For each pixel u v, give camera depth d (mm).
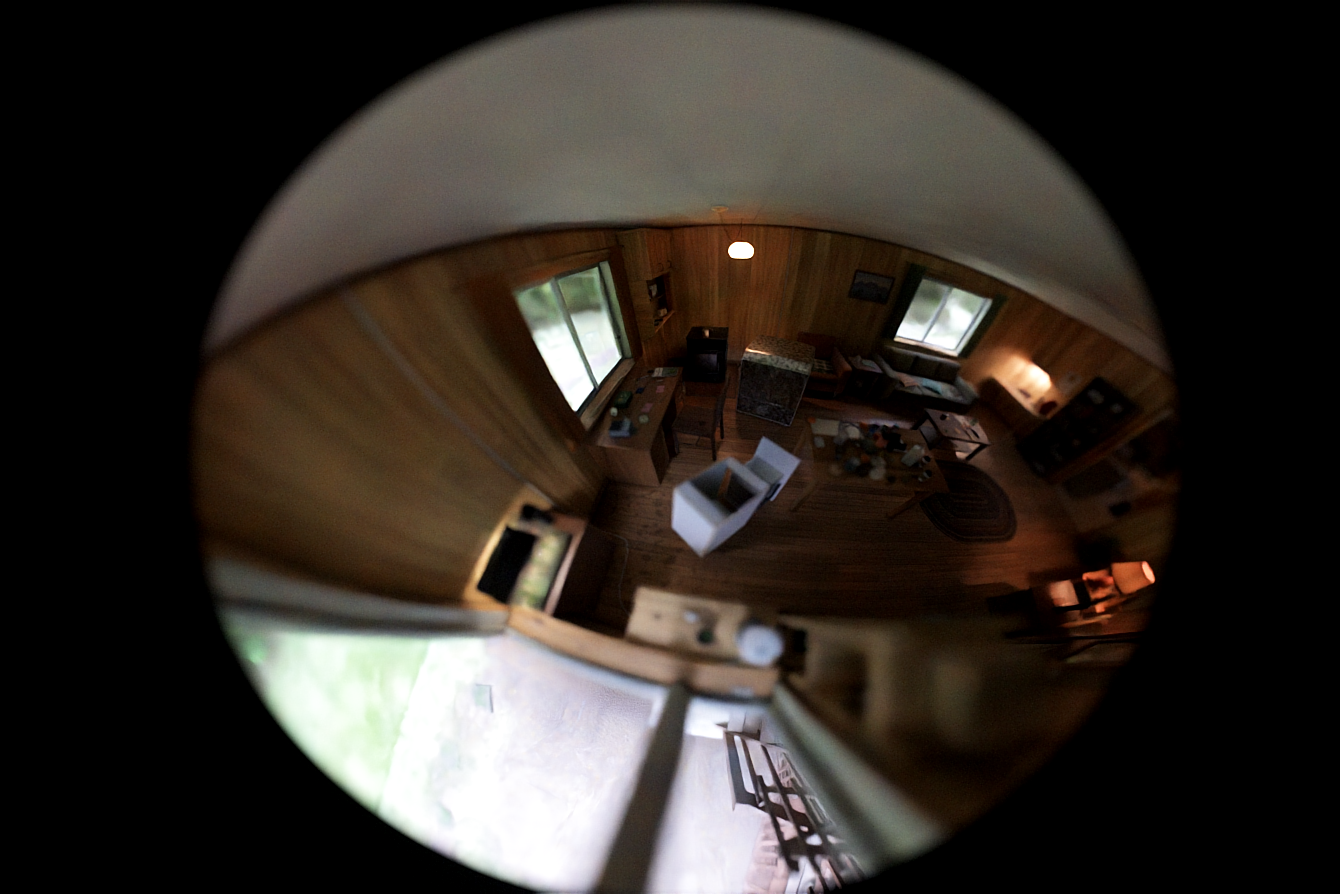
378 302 394
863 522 1912
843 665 608
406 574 585
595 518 2184
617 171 366
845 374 2722
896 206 471
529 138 146
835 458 1579
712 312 3198
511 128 111
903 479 1369
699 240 2318
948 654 269
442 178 152
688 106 134
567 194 466
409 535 625
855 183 371
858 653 627
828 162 280
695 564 1845
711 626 1015
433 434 732
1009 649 190
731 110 142
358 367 400
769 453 1934
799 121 149
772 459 1938
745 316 3149
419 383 624
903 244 1559
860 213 742
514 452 1220
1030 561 1177
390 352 487
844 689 544
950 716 167
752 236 2158
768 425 2851
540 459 1450
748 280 2675
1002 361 2187
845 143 184
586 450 2007
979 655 212
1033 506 1540
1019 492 1718
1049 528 1293
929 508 1871
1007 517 1567
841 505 2060
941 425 2109
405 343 539
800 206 842
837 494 2144
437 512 762
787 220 1492
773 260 2365
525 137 141
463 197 249
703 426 2282
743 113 147
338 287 252
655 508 2223
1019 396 2026
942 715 182
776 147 250
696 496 1406
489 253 727
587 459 2039
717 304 3072
